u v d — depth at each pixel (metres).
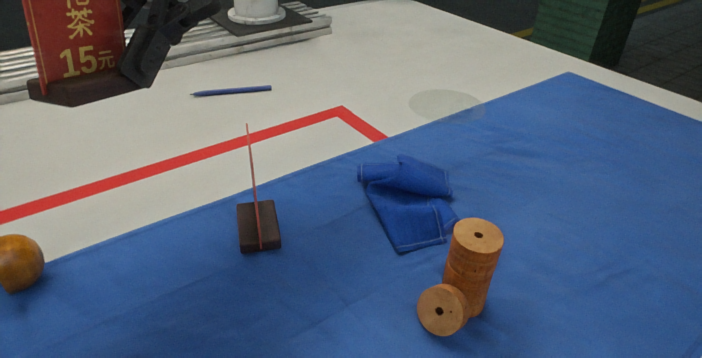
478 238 0.392
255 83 0.842
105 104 0.765
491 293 0.451
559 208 0.561
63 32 0.316
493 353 0.397
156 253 0.487
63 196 0.563
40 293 0.440
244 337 0.406
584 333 0.415
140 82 0.352
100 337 0.402
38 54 0.303
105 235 0.509
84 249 0.490
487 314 0.431
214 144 0.668
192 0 0.346
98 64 0.346
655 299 0.448
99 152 0.646
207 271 0.468
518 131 0.714
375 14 1.205
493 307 0.437
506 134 0.706
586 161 0.648
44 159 0.629
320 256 0.489
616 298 0.448
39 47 0.303
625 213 0.555
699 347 0.404
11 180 0.588
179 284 0.453
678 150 0.677
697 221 0.545
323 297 0.443
